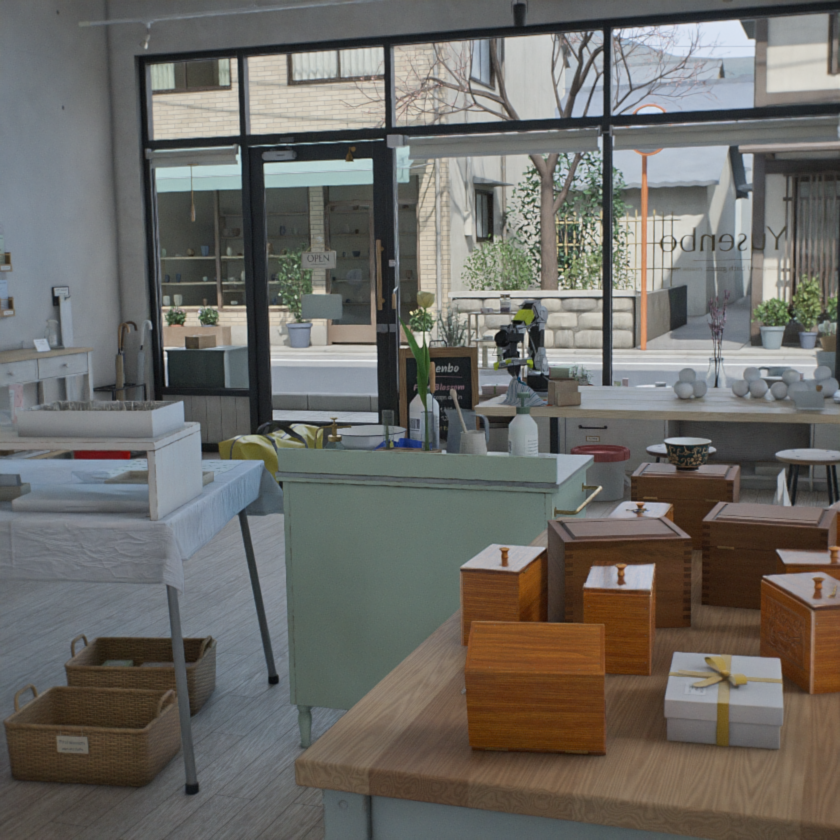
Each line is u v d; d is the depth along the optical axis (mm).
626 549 1849
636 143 7606
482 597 1782
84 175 8390
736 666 1537
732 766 1364
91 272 8497
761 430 7536
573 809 1304
